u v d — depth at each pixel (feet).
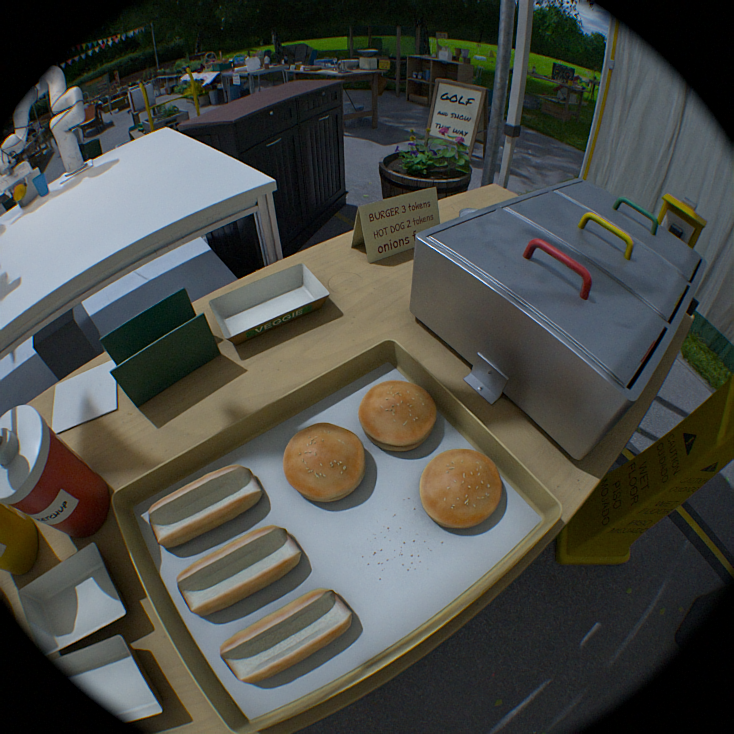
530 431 1.661
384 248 2.460
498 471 1.434
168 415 1.739
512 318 1.461
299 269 2.280
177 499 1.341
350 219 7.645
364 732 2.338
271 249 3.253
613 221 1.910
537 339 1.396
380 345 1.829
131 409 1.757
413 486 1.507
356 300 2.227
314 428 1.569
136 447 1.619
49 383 4.084
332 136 6.470
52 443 1.084
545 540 1.330
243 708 0.901
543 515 1.381
